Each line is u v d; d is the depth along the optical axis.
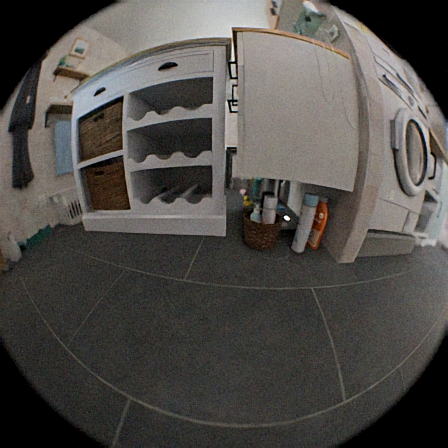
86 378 0.082
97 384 0.084
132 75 0.303
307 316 0.264
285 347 0.205
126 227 0.609
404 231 0.371
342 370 0.118
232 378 0.158
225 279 0.393
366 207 0.326
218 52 0.275
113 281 0.344
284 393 0.117
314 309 0.277
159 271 0.410
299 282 0.369
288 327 0.247
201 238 0.602
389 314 0.172
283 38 0.152
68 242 0.501
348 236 0.385
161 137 0.700
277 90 0.268
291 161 0.361
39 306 0.152
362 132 0.250
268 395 0.120
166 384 0.137
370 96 0.152
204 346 0.218
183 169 0.843
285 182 1.146
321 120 0.284
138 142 0.533
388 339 0.113
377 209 0.372
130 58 0.235
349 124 0.262
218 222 0.587
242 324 0.266
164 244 0.551
